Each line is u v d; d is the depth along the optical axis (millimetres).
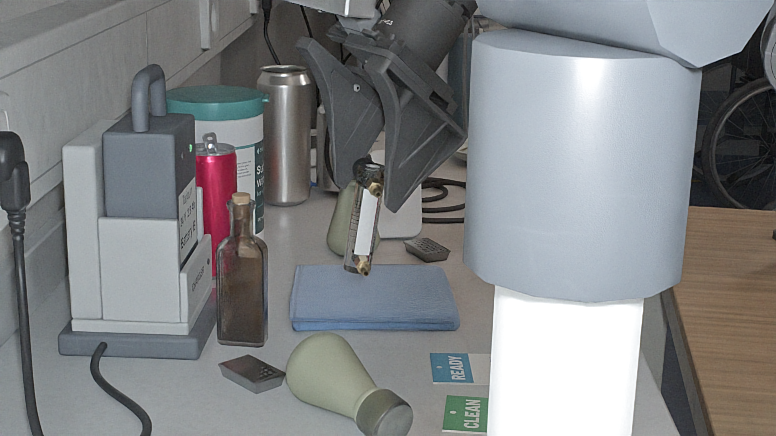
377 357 981
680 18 185
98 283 957
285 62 3074
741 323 1198
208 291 1052
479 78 205
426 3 850
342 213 1222
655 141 195
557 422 214
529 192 198
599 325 209
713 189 4599
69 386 911
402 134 844
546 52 192
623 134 192
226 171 1130
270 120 1387
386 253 1255
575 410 213
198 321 997
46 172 945
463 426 857
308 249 1262
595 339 210
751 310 1236
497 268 206
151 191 943
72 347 963
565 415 214
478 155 207
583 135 192
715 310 1233
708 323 1196
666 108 193
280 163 1399
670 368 3210
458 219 1370
